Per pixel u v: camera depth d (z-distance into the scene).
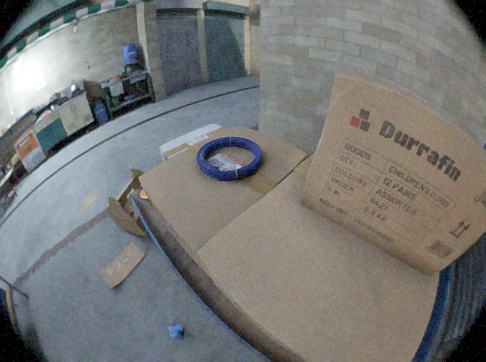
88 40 1.754
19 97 0.929
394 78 0.618
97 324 0.451
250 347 0.272
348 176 0.175
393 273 0.148
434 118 0.074
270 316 0.140
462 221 0.066
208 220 0.346
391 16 0.374
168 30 3.012
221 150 0.545
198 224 0.338
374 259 0.172
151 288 0.716
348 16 0.578
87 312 0.484
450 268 0.114
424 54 0.364
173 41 3.303
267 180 0.433
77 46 1.629
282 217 0.242
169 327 0.542
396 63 0.553
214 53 4.363
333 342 0.103
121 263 0.798
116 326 0.489
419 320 0.073
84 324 0.410
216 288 0.431
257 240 0.216
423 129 0.088
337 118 0.155
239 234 0.224
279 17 0.888
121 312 0.565
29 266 0.480
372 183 0.154
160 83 3.292
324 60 0.898
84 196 1.222
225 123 2.230
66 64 1.662
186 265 0.484
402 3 0.243
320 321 0.127
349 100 0.135
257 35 4.625
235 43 4.638
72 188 1.304
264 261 0.193
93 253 0.812
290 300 0.152
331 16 0.653
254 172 0.459
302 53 0.974
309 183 0.226
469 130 0.294
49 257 0.658
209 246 0.211
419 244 0.125
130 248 0.888
